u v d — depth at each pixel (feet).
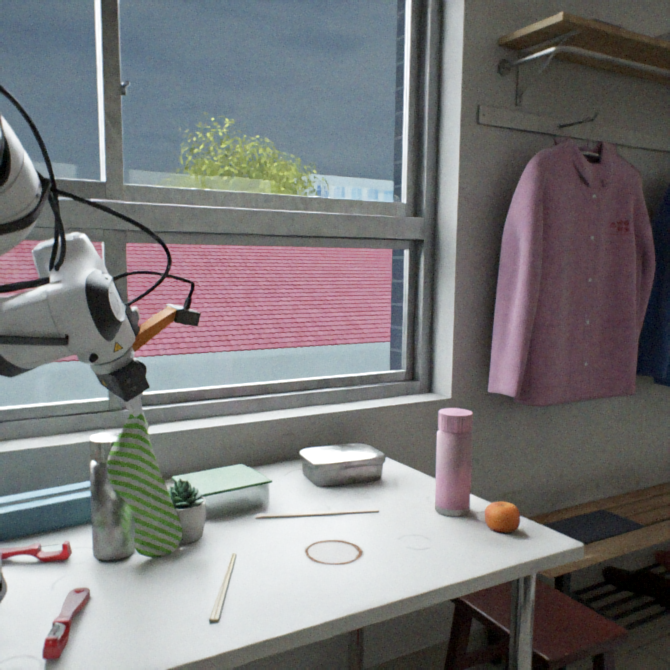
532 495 6.832
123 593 3.113
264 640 2.735
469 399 6.247
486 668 6.549
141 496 3.384
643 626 7.339
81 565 3.400
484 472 6.453
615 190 6.255
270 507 4.235
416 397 6.127
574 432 7.048
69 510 3.893
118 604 3.012
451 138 5.930
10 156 1.866
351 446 5.005
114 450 3.333
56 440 4.543
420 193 6.149
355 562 3.457
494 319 6.005
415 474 4.929
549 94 6.316
